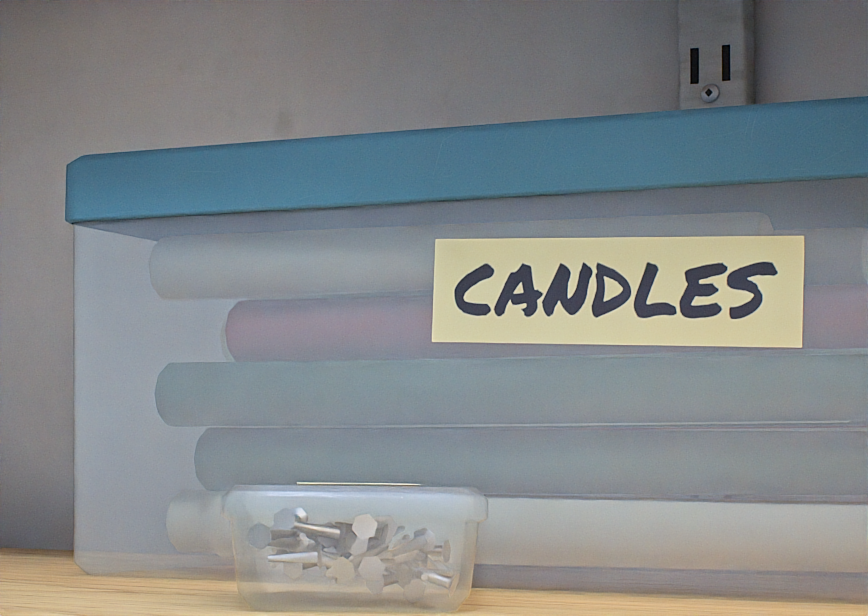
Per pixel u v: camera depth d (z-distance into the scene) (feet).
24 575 2.030
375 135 1.930
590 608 1.624
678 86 2.374
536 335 1.838
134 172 2.045
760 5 2.331
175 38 2.752
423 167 1.896
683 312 1.776
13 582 1.900
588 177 1.820
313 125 2.626
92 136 2.809
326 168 1.944
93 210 2.064
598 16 2.434
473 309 1.868
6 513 2.827
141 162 2.042
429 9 2.554
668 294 1.783
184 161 2.019
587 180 1.820
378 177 1.917
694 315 1.771
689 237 1.778
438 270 1.887
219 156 2.000
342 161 1.936
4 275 2.867
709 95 2.301
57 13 2.861
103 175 2.062
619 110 2.409
